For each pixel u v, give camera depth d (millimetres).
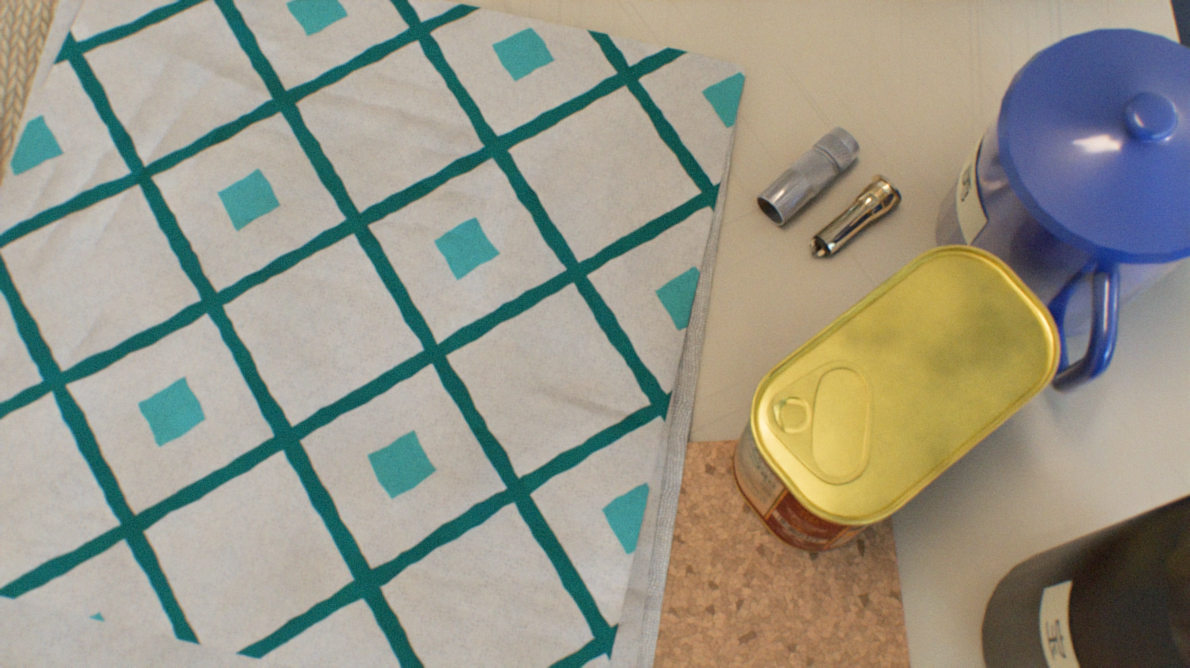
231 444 464
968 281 403
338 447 465
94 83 506
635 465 460
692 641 444
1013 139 406
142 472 460
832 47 525
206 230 491
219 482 460
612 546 451
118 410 466
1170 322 490
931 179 507
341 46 516
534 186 498
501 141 504
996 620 432
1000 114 413
